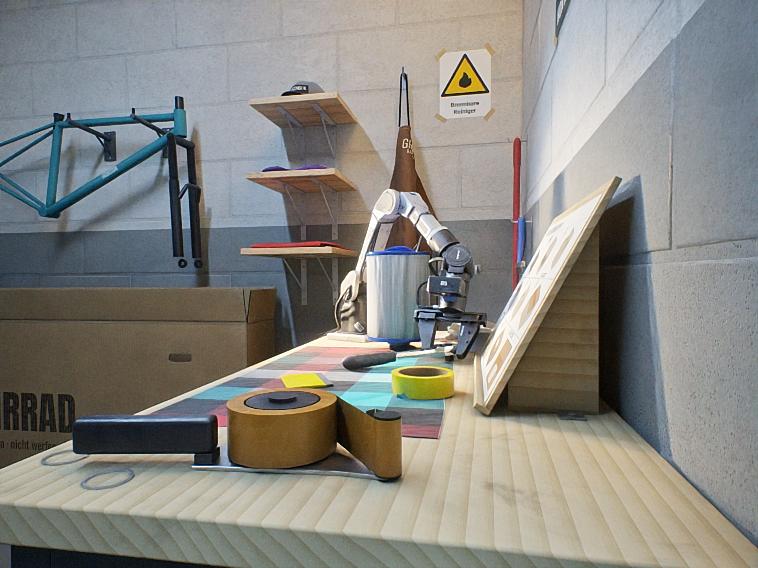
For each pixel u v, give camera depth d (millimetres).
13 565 434
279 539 352
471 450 498
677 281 460
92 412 1975
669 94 480
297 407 463
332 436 477
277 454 440
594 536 336
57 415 2007
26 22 2370
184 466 464
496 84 1948
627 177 608
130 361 1934
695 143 425
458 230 1993
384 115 2040
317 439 456
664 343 492
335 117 1987
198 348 1875
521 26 1924
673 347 470
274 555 353
